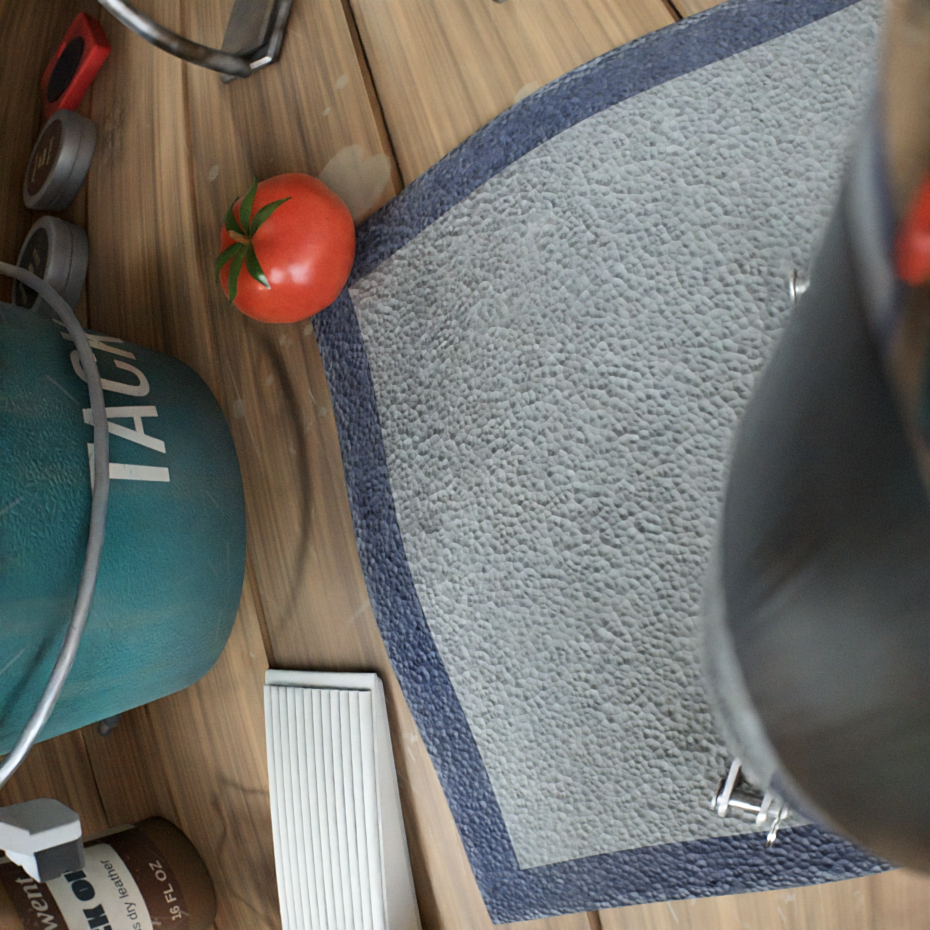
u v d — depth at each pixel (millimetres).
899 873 145
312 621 274
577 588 209
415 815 244
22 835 124
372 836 233
